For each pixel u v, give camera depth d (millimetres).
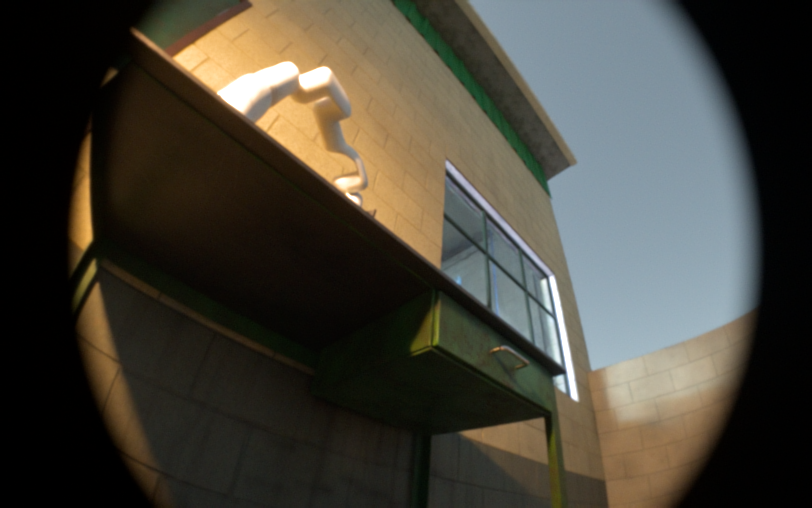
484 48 4312
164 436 711
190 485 708
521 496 1645
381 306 835
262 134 495
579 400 2771
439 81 3401
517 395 826
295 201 594
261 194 589
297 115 1560
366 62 2334
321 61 1911
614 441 2667
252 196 595
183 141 514
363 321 905
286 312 918
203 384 836
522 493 1663
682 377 2471
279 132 1426
